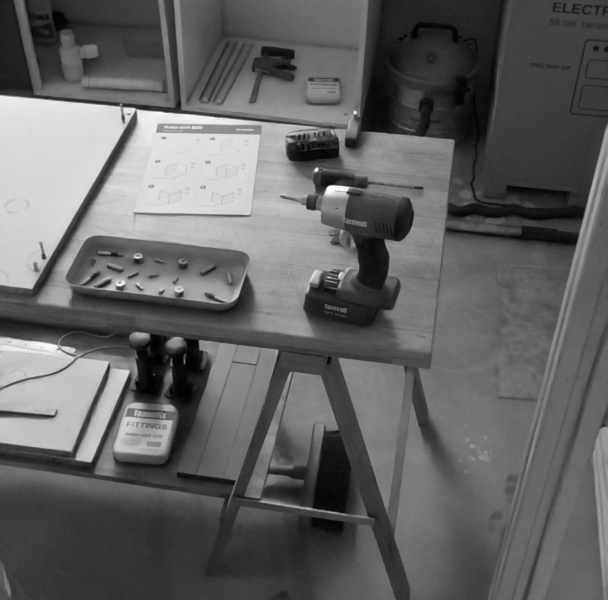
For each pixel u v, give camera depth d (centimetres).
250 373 214.7
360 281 145.2
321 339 146.9
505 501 220.5
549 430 67.7
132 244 161.2
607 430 220.5
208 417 205.0
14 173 176.8
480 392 245.5
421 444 233.1
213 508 219.6
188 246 159.5
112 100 323.3
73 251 162.7
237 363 217.0
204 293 154.0
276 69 332.1
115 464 198.1
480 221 298.3
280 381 159.2
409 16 343.4
